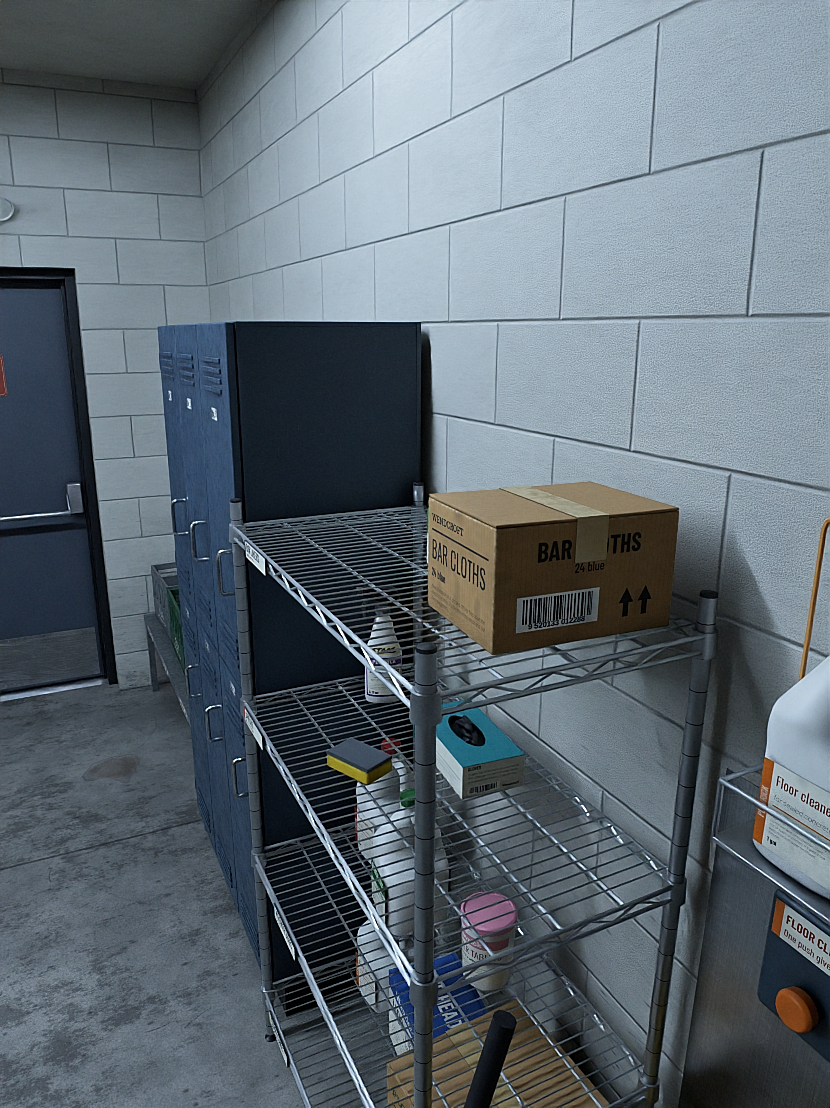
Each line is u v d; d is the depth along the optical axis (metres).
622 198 1.179
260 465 1.696
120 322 3.641
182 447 2.214
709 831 1.171
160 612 3.792
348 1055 1.348
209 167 3.487
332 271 2.286
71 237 3.464
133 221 3.558
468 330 1.633
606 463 1.288
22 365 3.694
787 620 1.002
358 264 2.109
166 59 3.133
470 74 1.509
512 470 1.546
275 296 2.815
